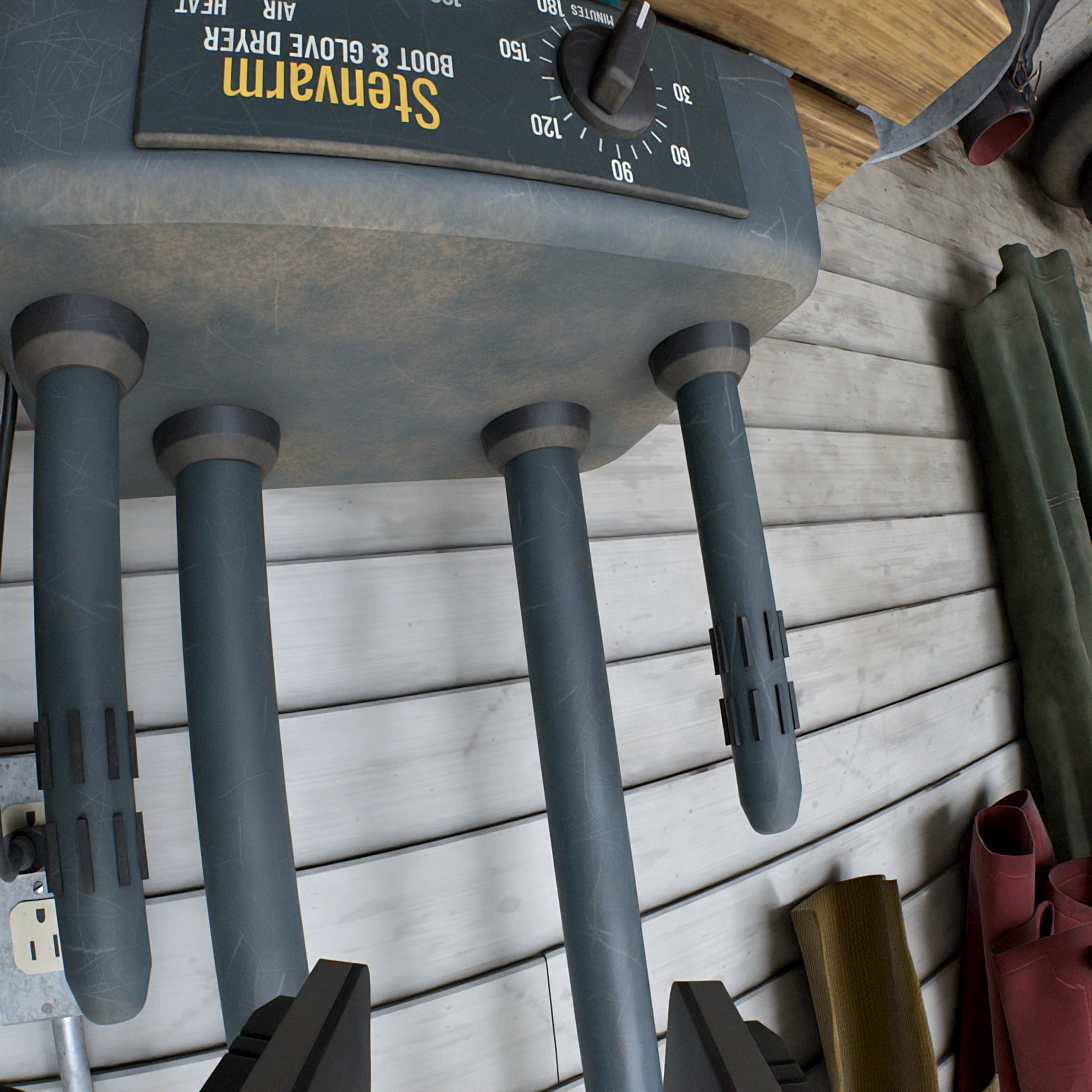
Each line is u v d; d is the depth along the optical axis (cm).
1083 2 80.9
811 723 63.1
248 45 17.7
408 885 43.6
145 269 19.0
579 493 35.9
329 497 46.1
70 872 17.0
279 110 17.8
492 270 23.7
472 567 49.7
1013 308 79.1
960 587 78.8
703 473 30.6
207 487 27.6
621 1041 31.1
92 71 15.9
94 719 18.1
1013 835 64.8
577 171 22.0
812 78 31.6
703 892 53.8
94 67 15.9
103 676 18.6
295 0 18.6
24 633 35.3
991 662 79.7
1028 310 78.1
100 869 17.4
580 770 32.9
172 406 26.5
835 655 65.3
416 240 21.4
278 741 28.2
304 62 18.4
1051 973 52.7
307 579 44.2
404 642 46.8
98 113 15.9
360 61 19.2
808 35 29.0
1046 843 66.8
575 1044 46.9
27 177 15.1
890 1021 55.5
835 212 79.5
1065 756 71.5
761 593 29.6
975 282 95.0
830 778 62.5
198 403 26.8
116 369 20.3
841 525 68.8
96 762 17.9
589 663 33.9
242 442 28.2
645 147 23.5
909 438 77.6
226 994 25.0
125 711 19.4
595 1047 31.4
